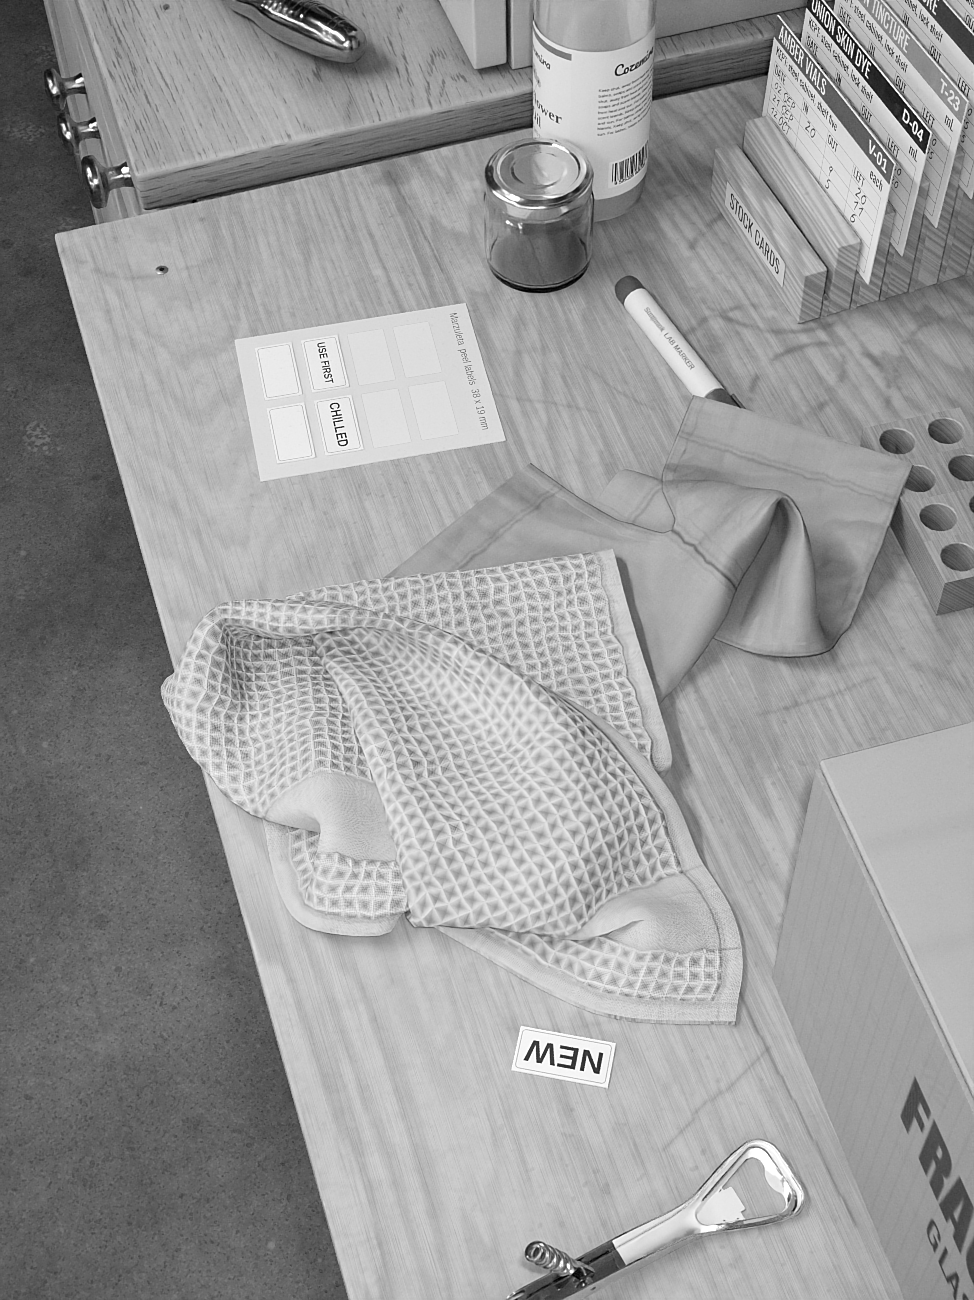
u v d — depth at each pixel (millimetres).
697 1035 763
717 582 862
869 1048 669
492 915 773
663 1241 712
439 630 833
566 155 993
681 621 867
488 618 876
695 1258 709
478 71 1101
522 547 911
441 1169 732
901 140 942
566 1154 734
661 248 1038
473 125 1098
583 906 781
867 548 891
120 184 1249
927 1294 670
